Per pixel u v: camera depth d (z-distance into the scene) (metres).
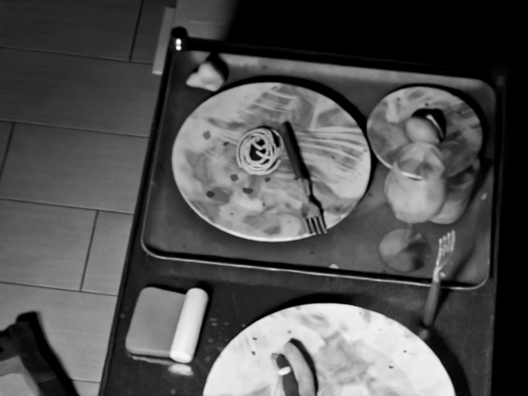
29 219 3.145
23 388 2.951
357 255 2.064
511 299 2.647
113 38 3.393
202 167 2.109
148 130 3.272
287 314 1.973
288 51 2.238
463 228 2.093
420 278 2.050
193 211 2.087
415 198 2.115
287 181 2.108
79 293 3.062
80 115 3.283
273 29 2.694
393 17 2.723
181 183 2.081
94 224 3.148
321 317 1.977
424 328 2.015
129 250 2.040
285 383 1.927
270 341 1.960
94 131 3.265
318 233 2.078
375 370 1.950
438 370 1.942
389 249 2.071
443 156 2.143
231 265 2.027
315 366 1.949
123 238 3.132
